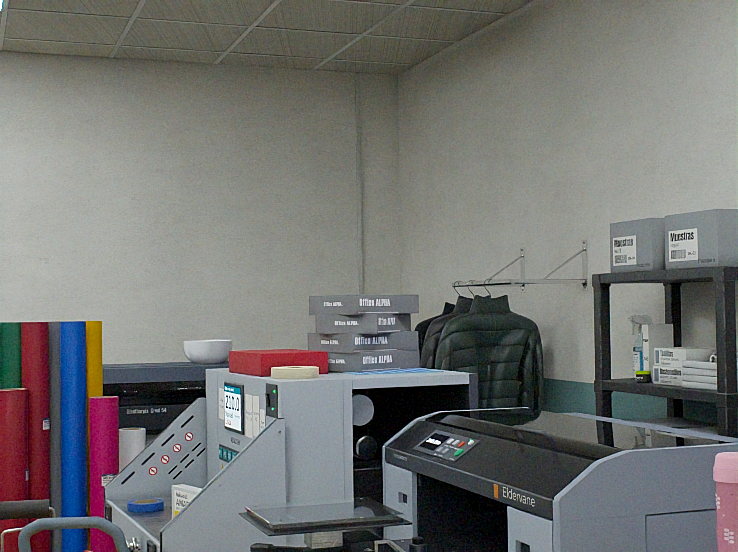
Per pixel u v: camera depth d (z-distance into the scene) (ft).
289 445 10.252
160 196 21.109
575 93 16.183
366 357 11.445
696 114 13.512
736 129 12.814
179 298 21.178
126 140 20.923
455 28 19.058
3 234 20.139
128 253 20.879
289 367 10.863
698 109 13.475
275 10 17.757
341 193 22.325
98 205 20.718
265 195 21.797
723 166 13.037
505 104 18.277
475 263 19.383
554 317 16.794
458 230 20.043
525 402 16.161
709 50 13.270
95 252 20.677
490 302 16.105
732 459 6.362
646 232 12.531
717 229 11.380
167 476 12.454
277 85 21.939
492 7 17.753
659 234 12.470
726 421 11.095
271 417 10.502
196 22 18.475
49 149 20.449
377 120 22.627
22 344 14.549
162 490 12.428
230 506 9.927
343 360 11.523
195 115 21.375
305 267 22.032
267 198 21.809
